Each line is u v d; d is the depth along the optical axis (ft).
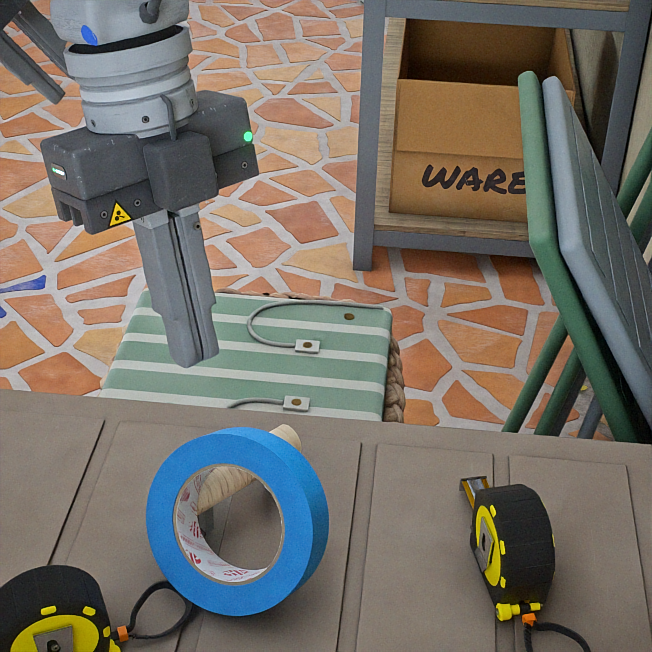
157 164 2.067
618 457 3.031
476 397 6.109
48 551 2.711
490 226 6.868
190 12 10.396
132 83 2.044
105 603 2.590
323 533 2.495
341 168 8.092
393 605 2.604
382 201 7.077
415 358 6.361
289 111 8.800
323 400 4.013
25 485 2.886
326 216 7.563
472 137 6.579
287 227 7.440
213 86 9.133
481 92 6.454
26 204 7.605
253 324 4.360
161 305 2.294
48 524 2.780
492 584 2.595
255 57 9.606
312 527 2.433
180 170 2.078
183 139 2.089
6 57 2.501
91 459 2.982
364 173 6.662
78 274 6.954
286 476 2.447
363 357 4.216
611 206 3.968
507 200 6.835
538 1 5.985
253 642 2.512
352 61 9.582
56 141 2.109
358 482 2.935
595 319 3.222
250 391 4.041
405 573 2.681
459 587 2.650
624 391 3.472
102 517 2.803
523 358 6.389
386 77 8.547
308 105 8.902
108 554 2.708
